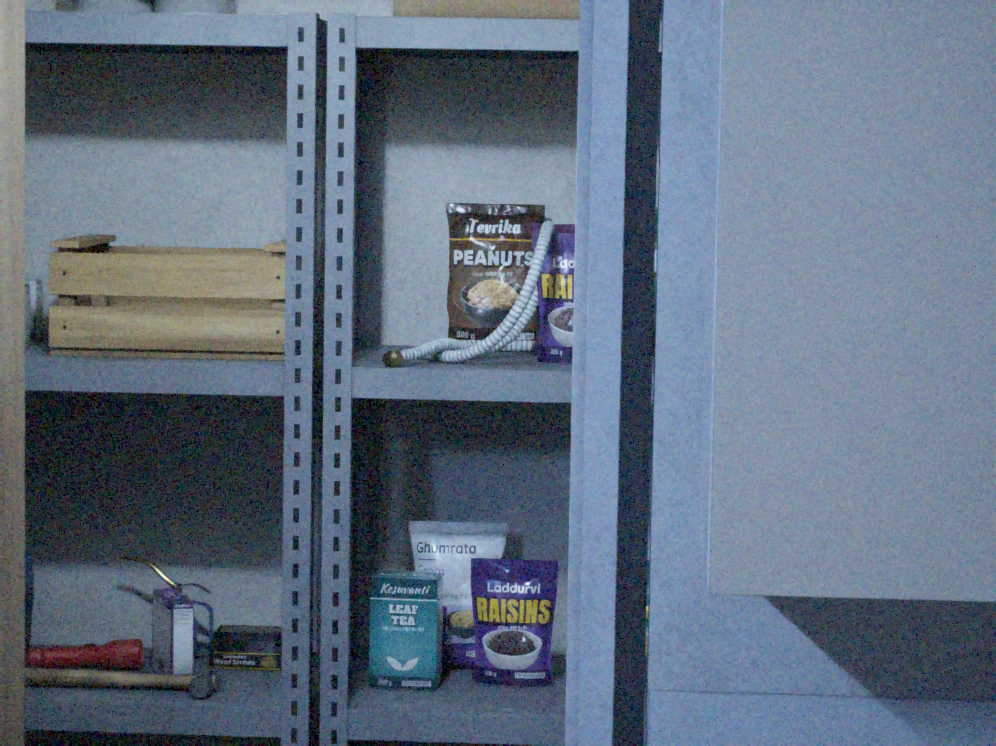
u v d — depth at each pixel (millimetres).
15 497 2963
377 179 3719
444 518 3776
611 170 2103
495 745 3803
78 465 3800
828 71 1817
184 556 3804
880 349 1833
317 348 3653
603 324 2115
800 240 1829
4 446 2906
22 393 2986
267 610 3804
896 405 1836
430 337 3753
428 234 3739
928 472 1839
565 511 3765
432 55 3696
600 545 2132
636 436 2228
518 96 3714
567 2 3361
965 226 1821
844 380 1836
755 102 1822
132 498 3800
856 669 2128
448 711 3409
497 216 3668
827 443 1841
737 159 1826
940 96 1814
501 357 3556
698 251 2104
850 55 1815
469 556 3663
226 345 3439
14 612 2971
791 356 1837
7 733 2950
